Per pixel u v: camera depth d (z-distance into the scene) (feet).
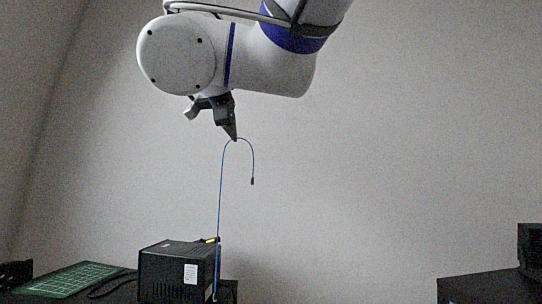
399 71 2.985
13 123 2.367
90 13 3.346
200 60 0.721
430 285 2.282
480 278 1.858
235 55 0.831
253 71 0.888
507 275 1.839
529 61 3.103
